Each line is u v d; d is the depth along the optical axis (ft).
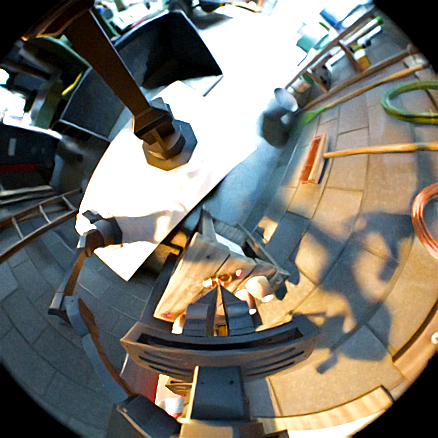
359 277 0.377
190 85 1.981
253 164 2.931
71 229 2.050
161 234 1.327
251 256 2.248
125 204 1.179
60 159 1.731
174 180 1.191
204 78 1.934
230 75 2.031
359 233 0.544
